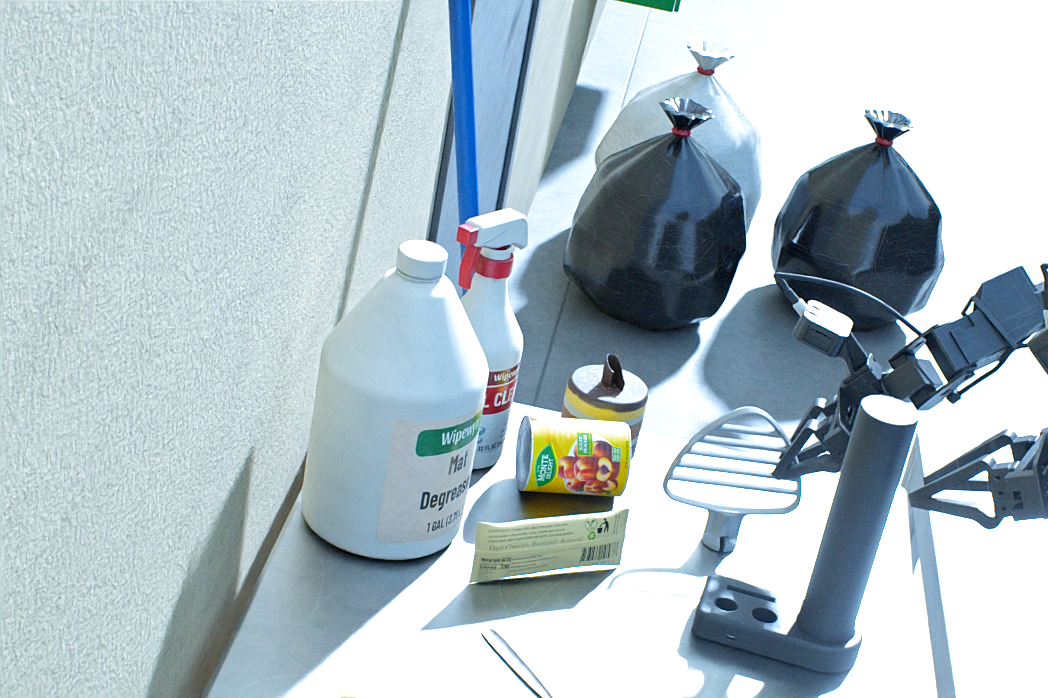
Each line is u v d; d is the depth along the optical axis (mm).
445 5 2337
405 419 1682
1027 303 1762
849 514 1665
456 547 1800
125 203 1104
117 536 1260
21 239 932
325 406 1715
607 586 1788
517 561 1753
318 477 1746
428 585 1738
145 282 1189
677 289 4219
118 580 1289
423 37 2204
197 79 1208
